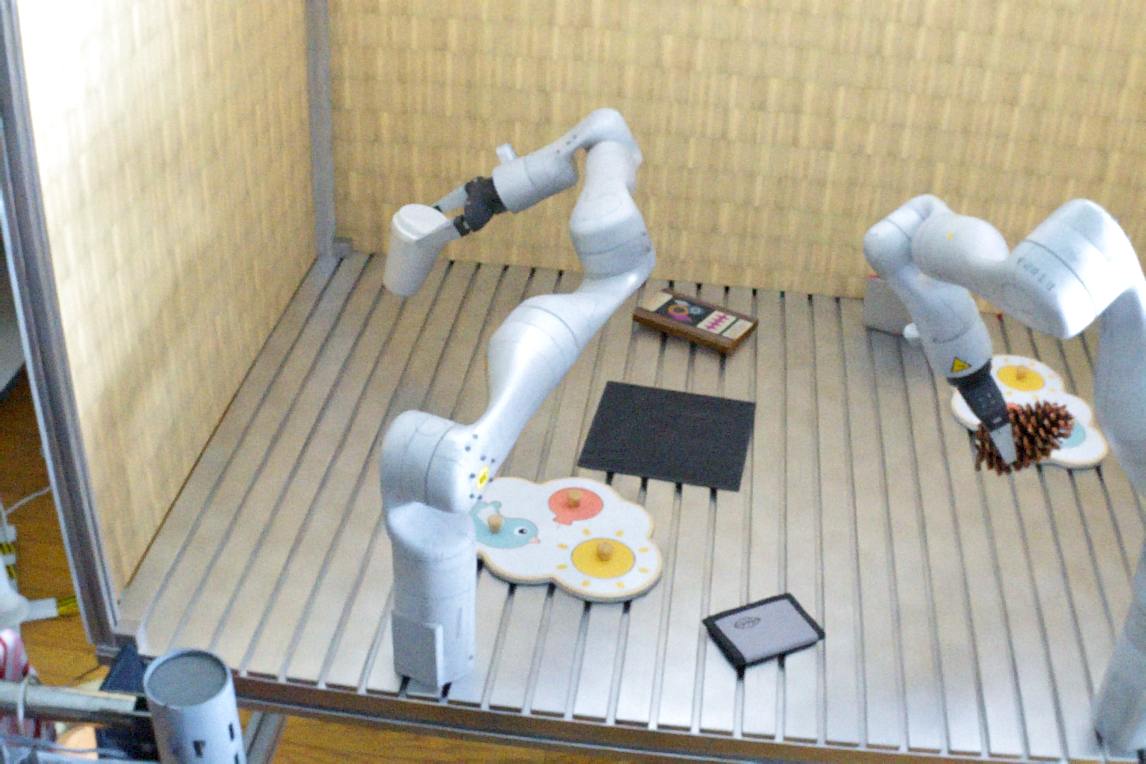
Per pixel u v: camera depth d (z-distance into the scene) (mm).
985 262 1213
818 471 1972
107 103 1486
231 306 2001
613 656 1630
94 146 1467
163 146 1668
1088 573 1782
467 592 1528
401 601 1529
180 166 1734
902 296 1483
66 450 1432
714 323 2253
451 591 1507
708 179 2294
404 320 2255
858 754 1536
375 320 2252
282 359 2144
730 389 2123
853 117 2202
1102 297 1134
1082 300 1125
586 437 2000
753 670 1617
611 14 2158
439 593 1503
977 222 1314
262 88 2022
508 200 2016
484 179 2046
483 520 1816
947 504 1900
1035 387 2144
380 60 2246
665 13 2147
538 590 1723
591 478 1921
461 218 2015
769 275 2377
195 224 1814
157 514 1781
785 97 2199
